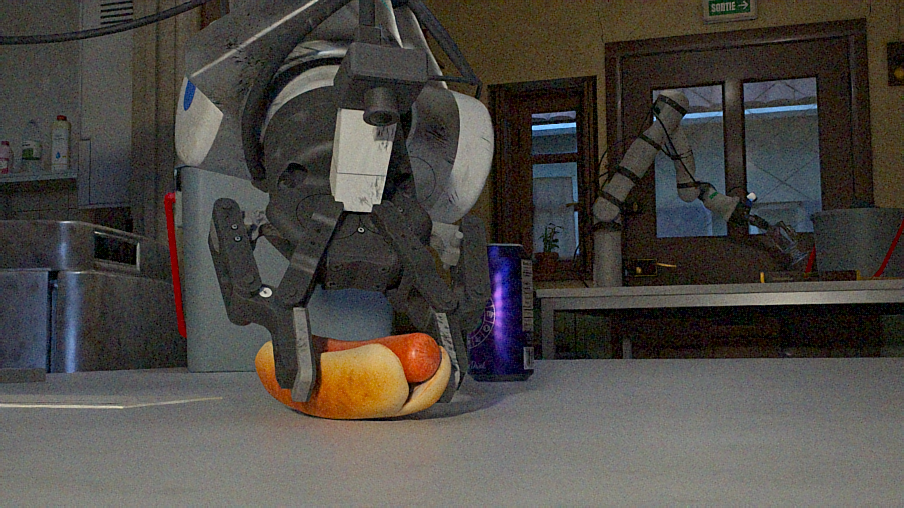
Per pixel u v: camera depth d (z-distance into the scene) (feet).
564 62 17.161
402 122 1.973
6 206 15.392
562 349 15.884
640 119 16.723
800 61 16.060
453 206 2.472
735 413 1.591
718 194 11.947
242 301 1.529
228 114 1.878
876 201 15.583
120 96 9.895
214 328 4.365
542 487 0.810
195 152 2.216
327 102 1.748
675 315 13.517
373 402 1.436
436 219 2.522
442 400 1.549
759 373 3.420
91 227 6.336
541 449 1.095
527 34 17.385
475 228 1.749
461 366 1.549
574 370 4.029
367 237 1.666
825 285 8.415
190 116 2.235
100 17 10.029
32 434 1.361
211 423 1.516
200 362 4.356
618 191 11.645
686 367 4.270
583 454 1.042
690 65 16.553
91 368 6.132
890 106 15.625
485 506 0.719
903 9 15.673
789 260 15.889
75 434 1.353
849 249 10.771
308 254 1.576
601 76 16.960
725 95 16.356
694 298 8.741
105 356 6.265
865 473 0.870
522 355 3.009
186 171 4.357
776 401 1.883
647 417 1.531
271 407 1.885
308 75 1.811
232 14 1.848
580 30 17.122
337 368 1.466
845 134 15.786
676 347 16.318
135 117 9.096
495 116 17.969
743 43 16.292
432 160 2.382
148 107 9.014
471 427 1.389
